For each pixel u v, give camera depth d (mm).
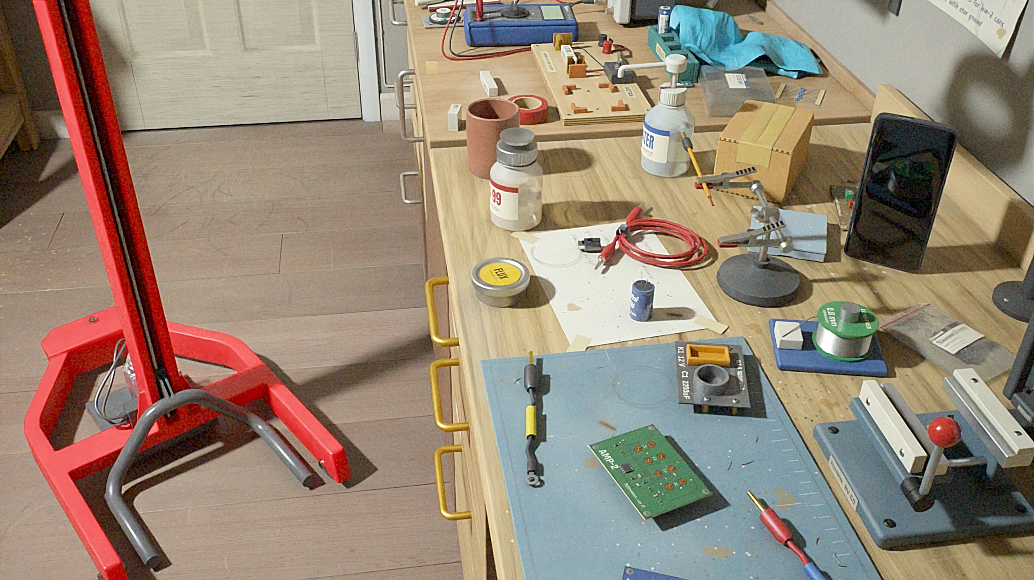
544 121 1310
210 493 1832
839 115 1335
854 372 877
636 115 1308
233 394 1933
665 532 726
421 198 2087
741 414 833
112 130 1529
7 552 1715
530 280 1002
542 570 696
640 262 1030
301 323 2268
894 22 1290
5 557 1706
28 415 1879
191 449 1927
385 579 1672
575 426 819
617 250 1049
